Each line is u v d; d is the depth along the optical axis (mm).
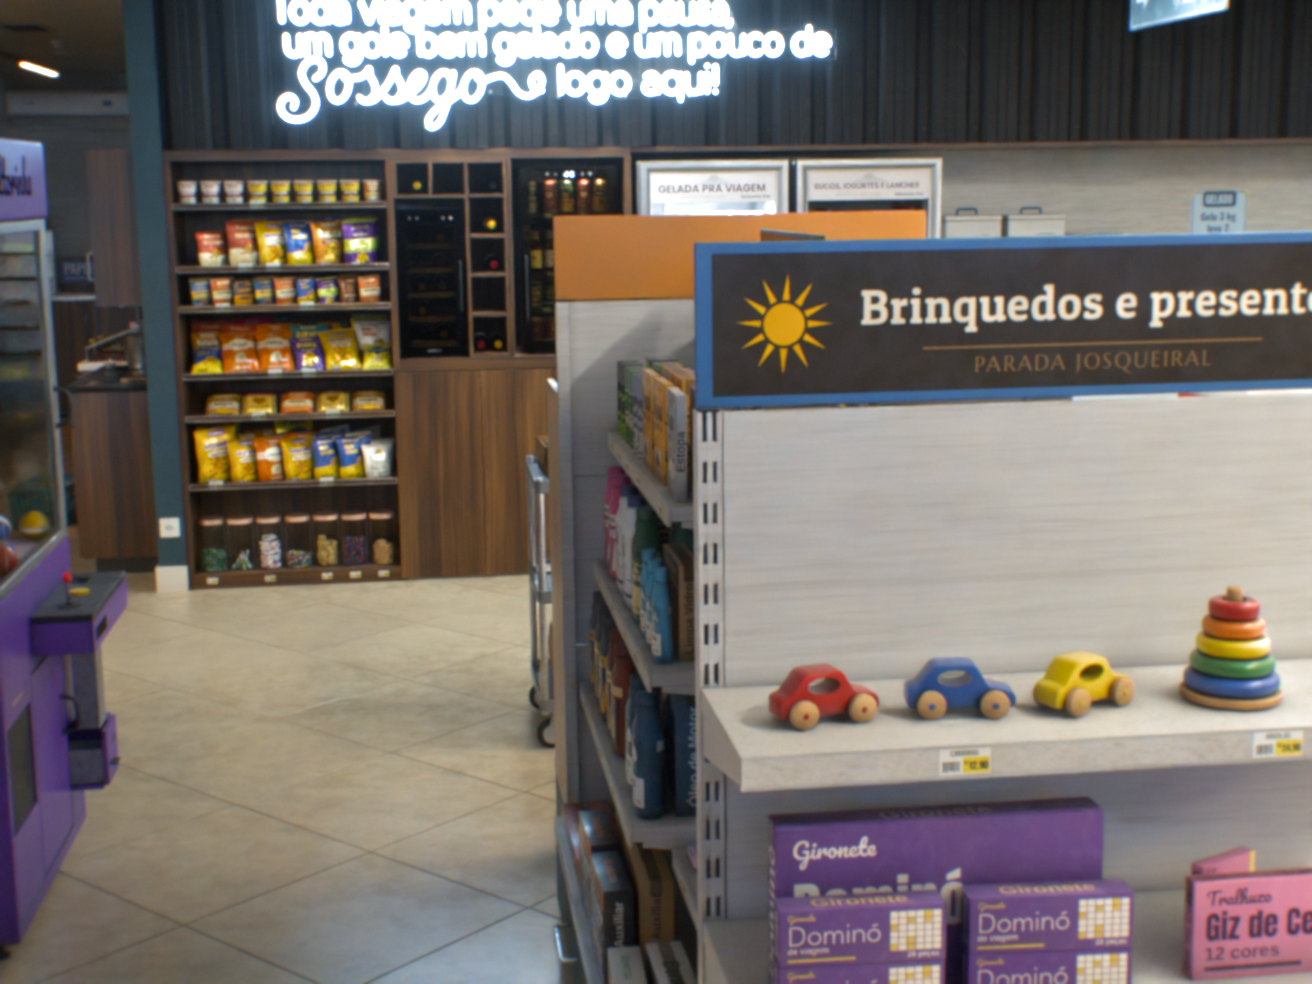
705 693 2096
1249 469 2172
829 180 7924
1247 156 8909
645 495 3473
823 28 7907
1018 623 2163
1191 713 1995
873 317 2078
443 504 7990
